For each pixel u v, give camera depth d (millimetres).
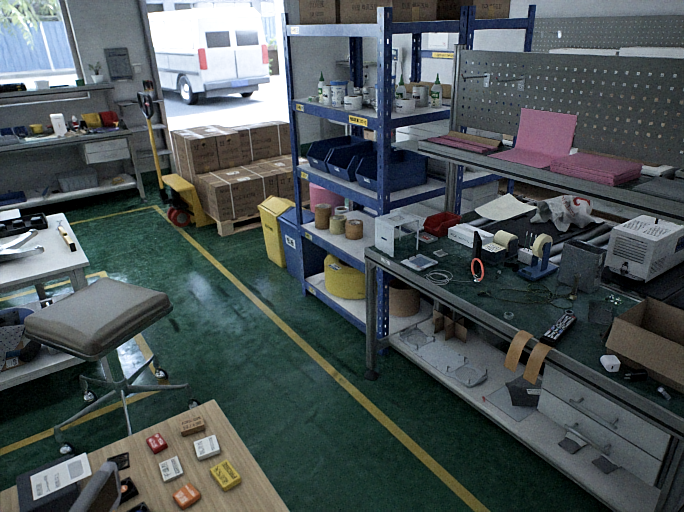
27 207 4871
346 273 3102
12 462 2203
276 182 4589
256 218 4853
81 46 5145
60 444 2184
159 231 4618
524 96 2015
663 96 1600
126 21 5300
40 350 2554
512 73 2032
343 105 2597
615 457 1520
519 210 2763
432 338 2583
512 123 2096
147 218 4937
